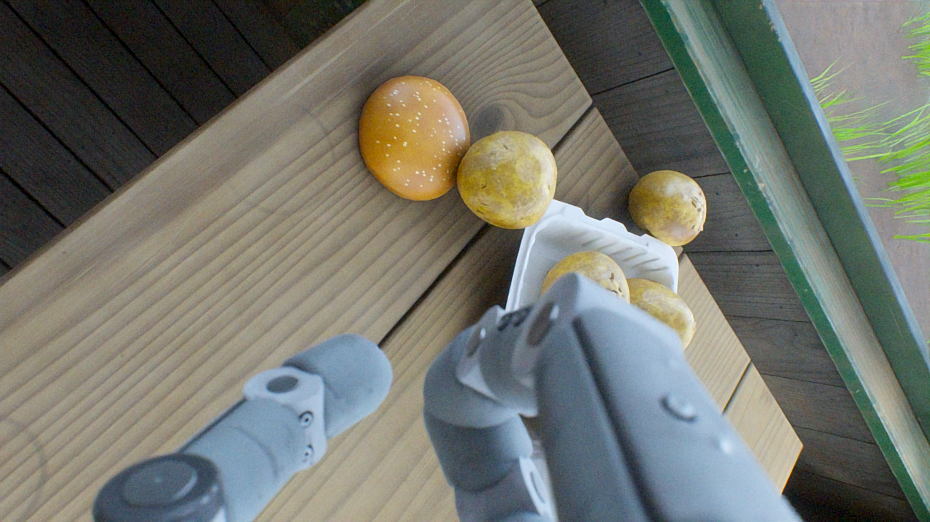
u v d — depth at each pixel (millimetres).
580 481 52
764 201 670
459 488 126
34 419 330
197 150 378
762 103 660
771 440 729
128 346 356
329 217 425
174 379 369
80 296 343
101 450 347
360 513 435
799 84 618
